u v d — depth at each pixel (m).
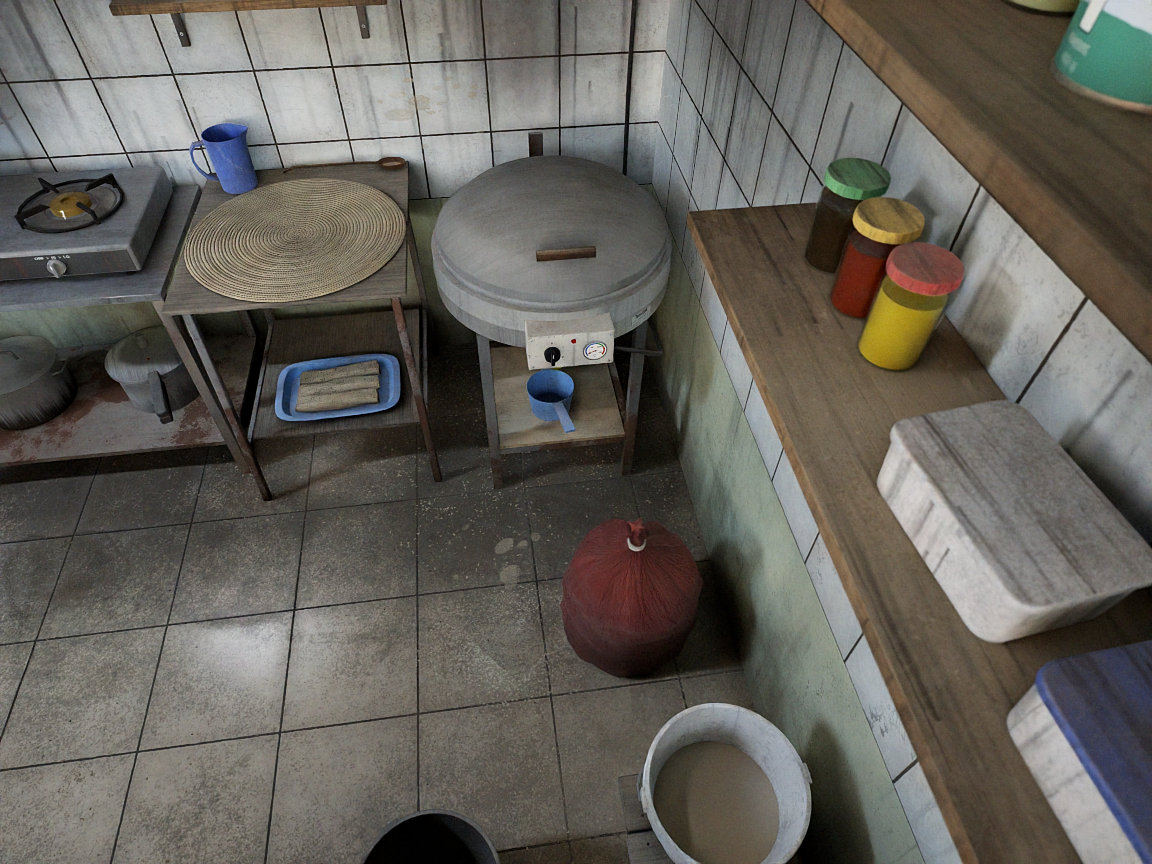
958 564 0.619
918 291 0.752
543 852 1.627
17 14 1.756
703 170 1.799
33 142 1.977
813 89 1.193
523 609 2.014
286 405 2.164
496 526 2.192
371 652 1.929
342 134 2.077
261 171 2.091
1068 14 0.564
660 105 2.135
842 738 1.349
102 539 2.149
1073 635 0.627
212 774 1.727
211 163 2.086
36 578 2.063
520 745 1.777
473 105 2.068
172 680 1.875
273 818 1.667
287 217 1.928
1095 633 0.628
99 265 1.786
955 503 0.618
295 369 2.252
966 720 0.578
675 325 2.246
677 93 1.953
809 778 1.267
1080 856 0.511
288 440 2.405
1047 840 0.523
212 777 1.723
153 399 2.081
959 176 0.857
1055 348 0.738
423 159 2.165
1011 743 0.567
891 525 0.699
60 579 2.062
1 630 1.960
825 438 0.770
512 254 1.671
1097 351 0.687
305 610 2.006
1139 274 0.348
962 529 0.602
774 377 0.829
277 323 2.422
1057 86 0.480
